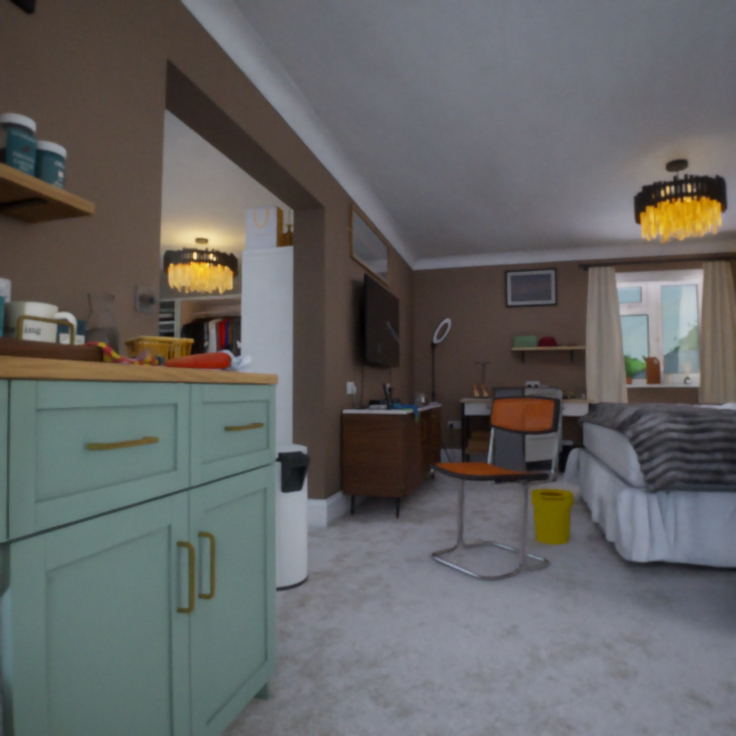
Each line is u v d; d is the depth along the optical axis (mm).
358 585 2251
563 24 2127
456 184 3883
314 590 2193
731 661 1544
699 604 1980
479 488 4473
